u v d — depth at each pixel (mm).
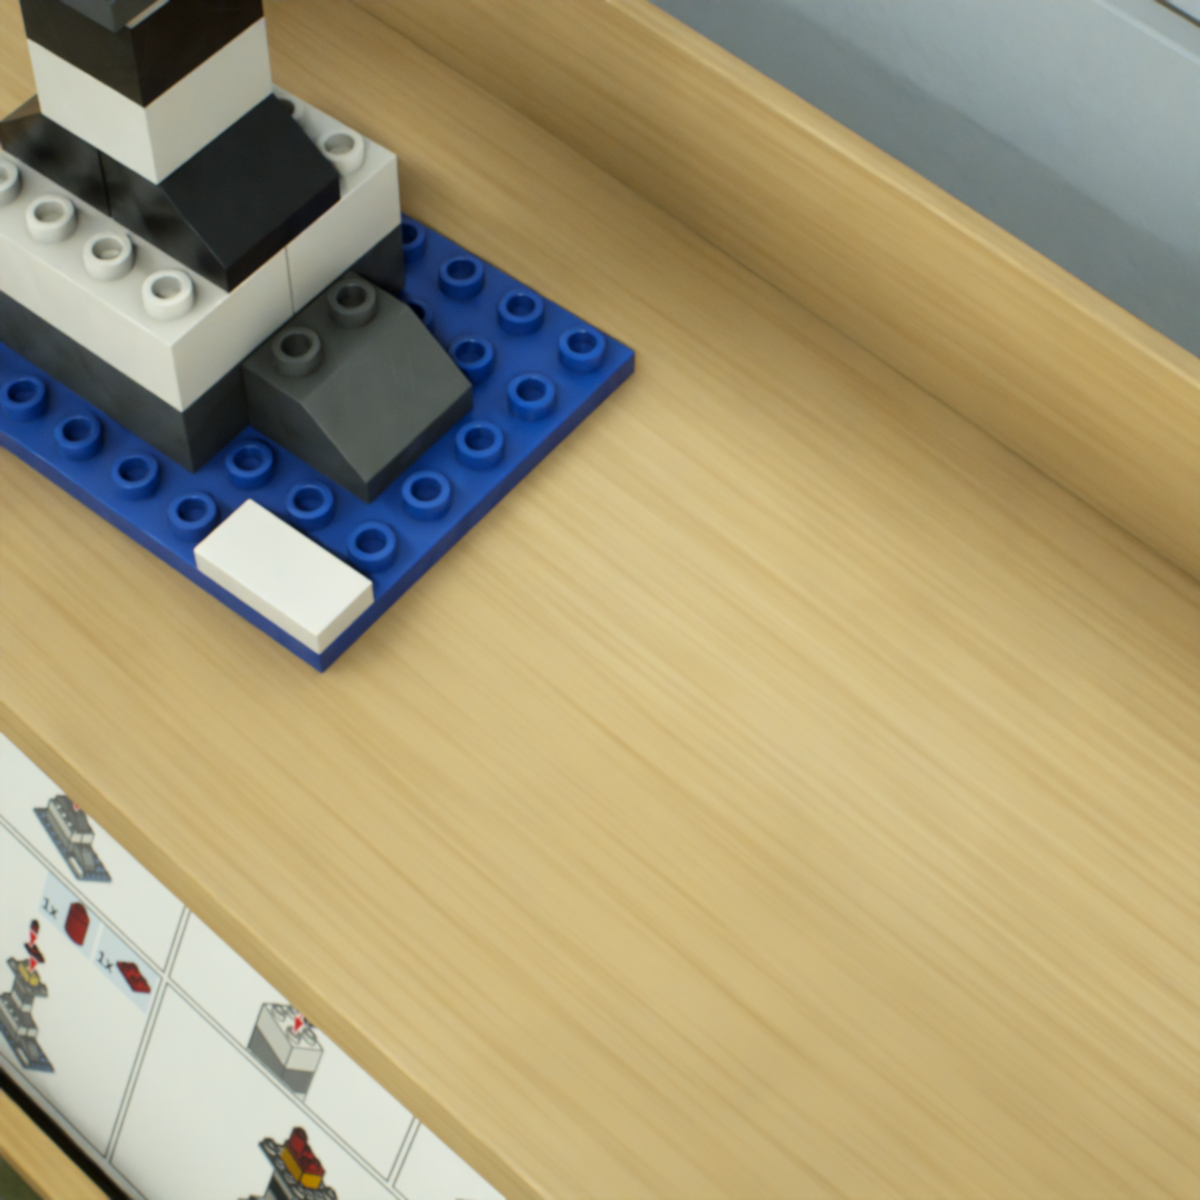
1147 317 518
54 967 833
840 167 501
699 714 481
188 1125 812
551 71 552
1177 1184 429
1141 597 499
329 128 505
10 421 510
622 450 517
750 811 470
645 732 479
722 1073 439
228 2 456
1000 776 475
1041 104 501
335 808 468
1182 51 465
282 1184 791
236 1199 807
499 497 507
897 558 503
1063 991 450
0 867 837
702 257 548
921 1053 442
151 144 460
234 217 476
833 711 482
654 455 517
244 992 777
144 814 466
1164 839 468
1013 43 496
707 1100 436
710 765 475
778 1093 437
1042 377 497
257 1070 783
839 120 550
